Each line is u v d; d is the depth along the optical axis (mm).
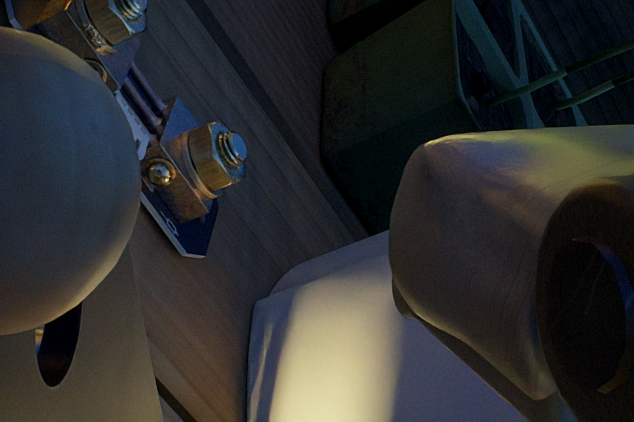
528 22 506
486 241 75
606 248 61
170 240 288
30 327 51
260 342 302
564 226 65
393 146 382
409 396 271
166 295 278
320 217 375
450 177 78
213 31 358
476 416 262
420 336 278
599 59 393
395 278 84
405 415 270
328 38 442
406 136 380
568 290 64
